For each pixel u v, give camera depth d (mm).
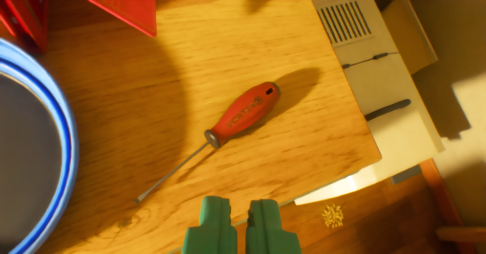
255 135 301
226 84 306
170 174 259
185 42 306
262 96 284
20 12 218
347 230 1158
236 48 318
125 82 283
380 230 1190
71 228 246
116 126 272
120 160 266
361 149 325
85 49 281
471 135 1077
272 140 304
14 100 254
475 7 951
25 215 238
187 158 266
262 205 131
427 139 846
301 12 348
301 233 1114
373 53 871
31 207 240
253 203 133
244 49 320
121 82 282
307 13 350
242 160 292
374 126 815
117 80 281
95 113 270
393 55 892
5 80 257
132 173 266
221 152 289
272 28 334
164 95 289
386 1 1219
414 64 1048
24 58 246
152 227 260
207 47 310
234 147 293
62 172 243
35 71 249
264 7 338
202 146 271
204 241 106
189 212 270
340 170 314
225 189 282
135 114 278
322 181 306
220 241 109
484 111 1016
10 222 234
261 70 319
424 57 1026
